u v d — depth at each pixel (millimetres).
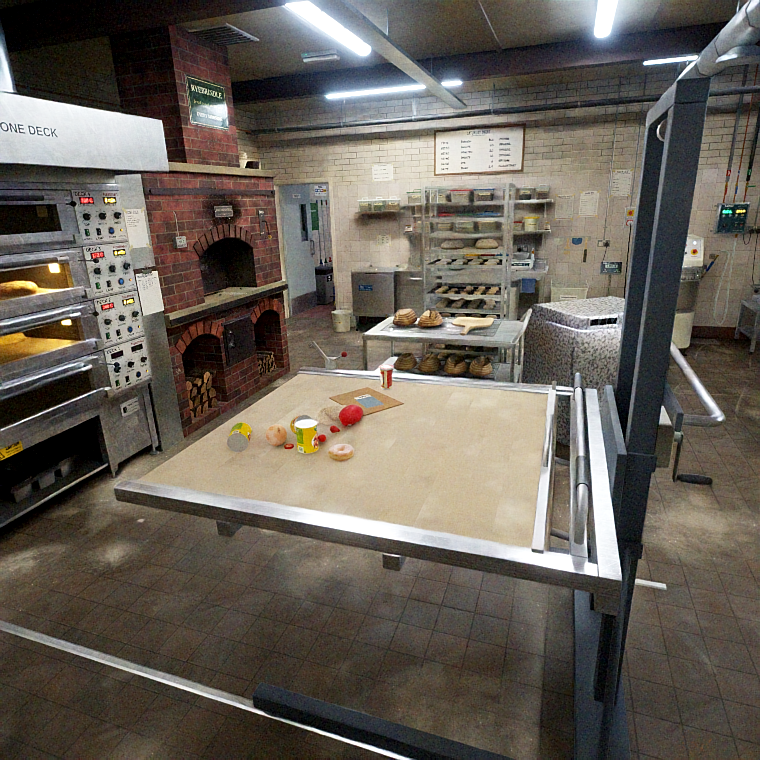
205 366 4668
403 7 3602
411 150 6991
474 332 3465
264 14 3645
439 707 1893
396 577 2555
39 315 2889
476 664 2063
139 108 3990
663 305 1340
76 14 3293
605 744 1515
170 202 3839
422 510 1502
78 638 2254
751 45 2992
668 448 1616
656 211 1318
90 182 3165
